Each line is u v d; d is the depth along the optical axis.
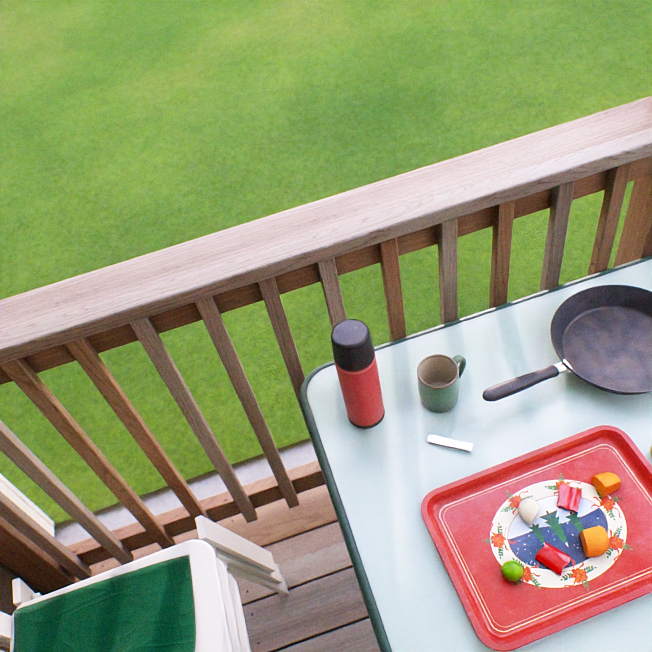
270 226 1.290
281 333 1.402
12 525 1.622
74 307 1.228
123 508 2.149
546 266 1.507
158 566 1.339
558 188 1.333
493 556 1.136
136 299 1.217
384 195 1.298
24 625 1.304
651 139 1.283
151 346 1.320
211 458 1.659
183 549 1.362
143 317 1.228
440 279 1.447
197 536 2.016
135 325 1.268
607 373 1.330
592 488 1.186
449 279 1.431
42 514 2.056
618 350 1.361
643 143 1.280
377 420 1.325
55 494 1.581
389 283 1.386
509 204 1.321
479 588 1.106
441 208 1.249
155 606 1.281
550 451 1.228
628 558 1.100
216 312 1.304
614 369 1.333
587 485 1.190
